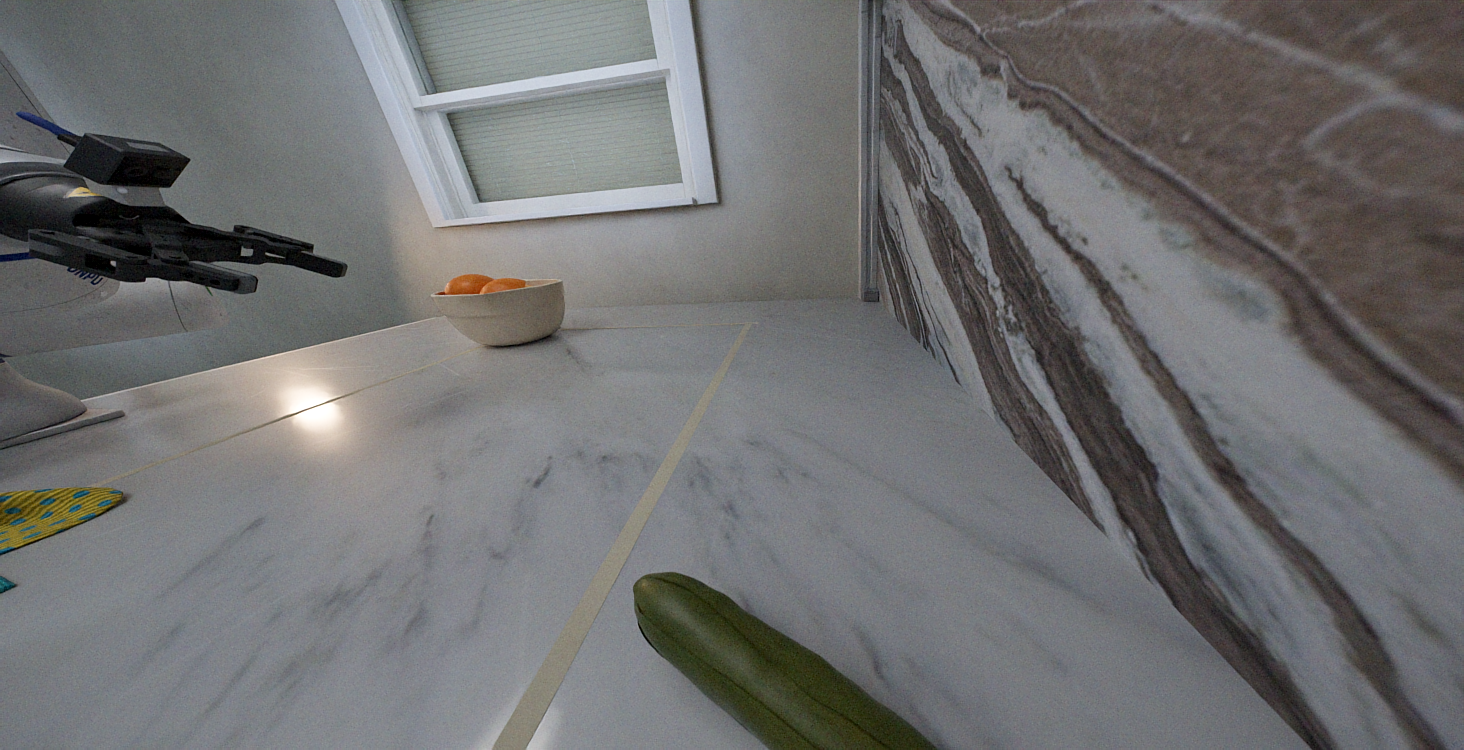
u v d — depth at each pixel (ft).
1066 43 0.753
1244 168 0.458
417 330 3.261
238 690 0.560
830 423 1.200
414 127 3.858
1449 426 0.318
